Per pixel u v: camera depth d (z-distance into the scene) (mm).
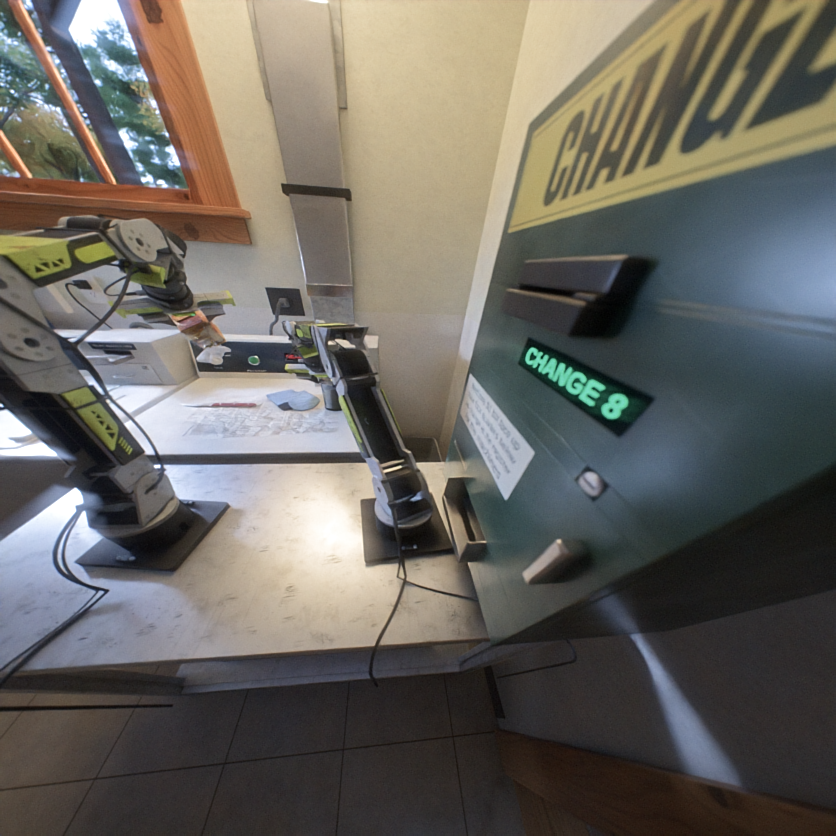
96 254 316
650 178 119
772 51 82
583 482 159
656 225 117
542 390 202
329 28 605
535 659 613
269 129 732
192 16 606
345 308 1036
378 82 690
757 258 85
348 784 708
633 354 128
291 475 597
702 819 274
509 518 257
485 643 621
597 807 411
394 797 694
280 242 910
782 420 80
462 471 412
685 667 306
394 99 711
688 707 303
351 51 654
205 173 771
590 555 155
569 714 500
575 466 167
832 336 71
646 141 121
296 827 651
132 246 359
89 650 319
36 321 261
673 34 109
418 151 782
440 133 760
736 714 262
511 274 250
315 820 660
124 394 914
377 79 686
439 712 831
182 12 595
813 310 74
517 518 241
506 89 713
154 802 671
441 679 898
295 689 861
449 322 1148
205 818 655
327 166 759
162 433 725
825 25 72
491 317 298
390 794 698
